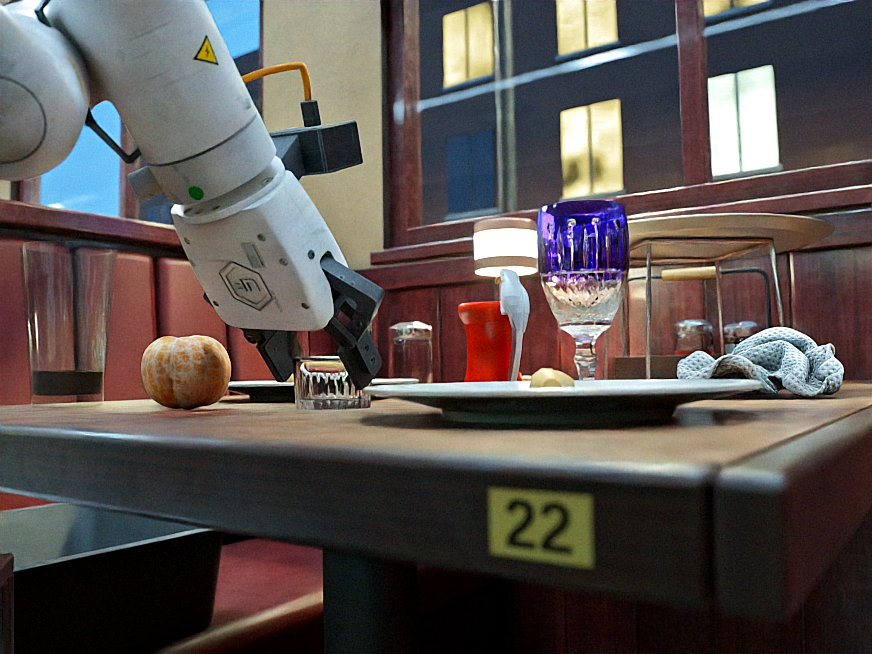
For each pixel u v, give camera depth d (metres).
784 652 1.222
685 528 0.204
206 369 0.580
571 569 0.223
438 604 1.332
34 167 0.382
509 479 0.236
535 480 0.231
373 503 0.267
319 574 1.229
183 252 1.512
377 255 1.746
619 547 0.215
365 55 1.811
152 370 0.572
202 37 0.426
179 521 0.332
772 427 0.337
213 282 0.528
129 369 1.352
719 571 0.199
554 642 1.460
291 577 1.213
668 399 0.372
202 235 0.498
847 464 0.274
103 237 1.339
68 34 0.421
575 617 1.437
